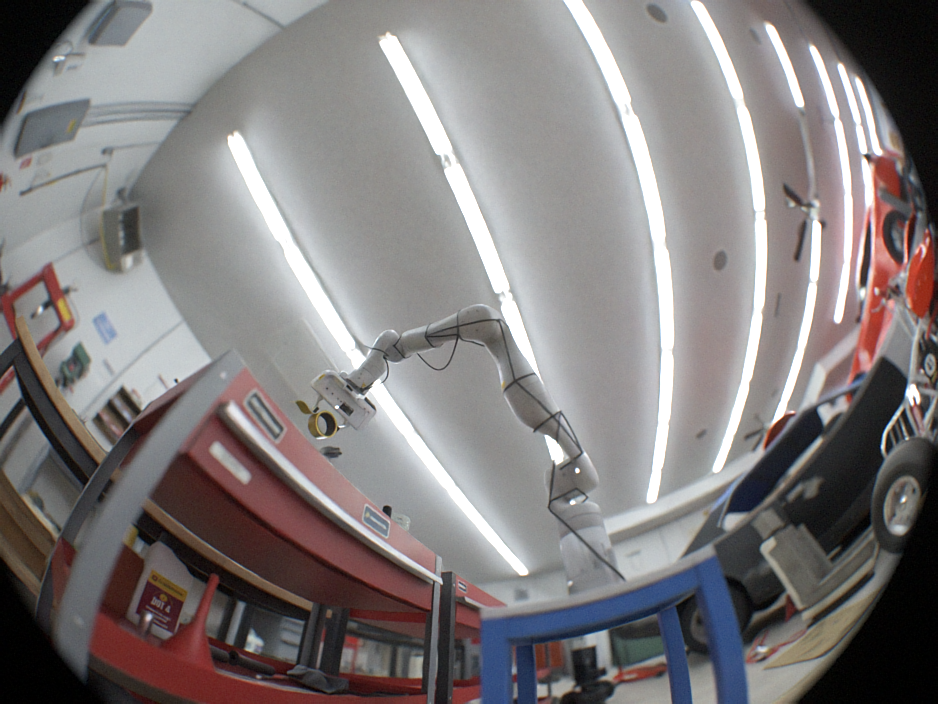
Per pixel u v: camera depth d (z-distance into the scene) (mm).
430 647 508
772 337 2690
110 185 1526
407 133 1960
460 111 1860
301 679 387
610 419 3408
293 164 2057
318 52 1531
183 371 2695
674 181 1972
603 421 3425
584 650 1307
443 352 2969
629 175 2012
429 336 795
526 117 1856
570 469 568
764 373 3009
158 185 1984
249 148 1940
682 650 246
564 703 941
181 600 288
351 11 1327
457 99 1808
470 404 3305
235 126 1809
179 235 2311
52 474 767
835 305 2247
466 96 1792
